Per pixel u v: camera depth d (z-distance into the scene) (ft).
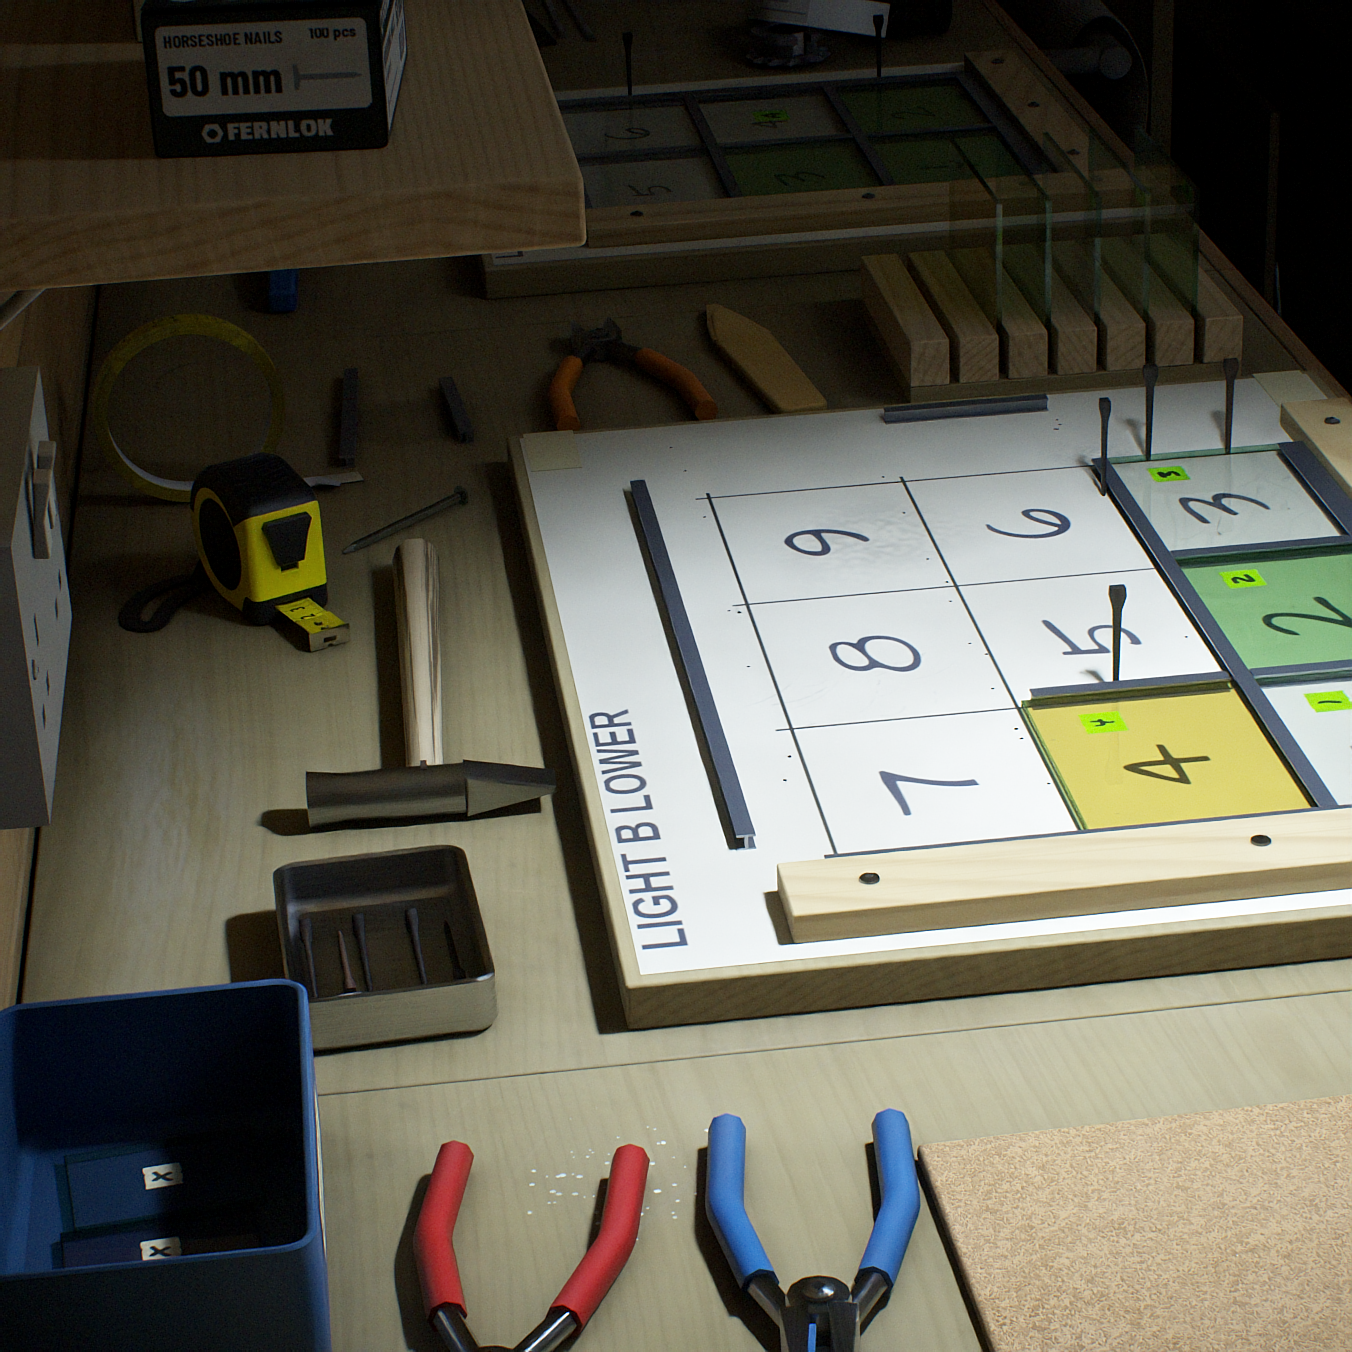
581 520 4.802
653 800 3.991
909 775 4.024
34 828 4.124
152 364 5.670
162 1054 3.418
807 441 5.051
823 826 3.913
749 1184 3.345
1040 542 4.660
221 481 4.622
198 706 4.421
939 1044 3.572
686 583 4.579
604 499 4.871
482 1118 3.476
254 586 4.612
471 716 4.359
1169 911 3.695
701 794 4.000
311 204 2.737
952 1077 3.511
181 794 4.187
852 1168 3.363
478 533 4.926
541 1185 3.358
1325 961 3.697
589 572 4.628
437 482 5.119
